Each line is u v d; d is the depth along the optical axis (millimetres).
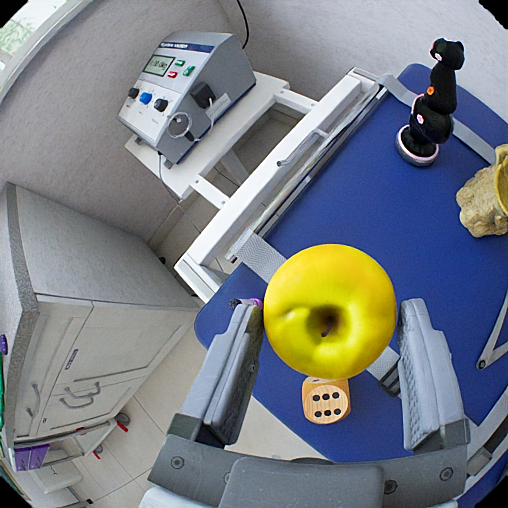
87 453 950
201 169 553
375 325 105
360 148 323
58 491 843
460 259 251
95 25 371
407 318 101
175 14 510
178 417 78
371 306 105
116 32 438
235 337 114
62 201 686
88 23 350
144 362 842
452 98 163
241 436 915
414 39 319
